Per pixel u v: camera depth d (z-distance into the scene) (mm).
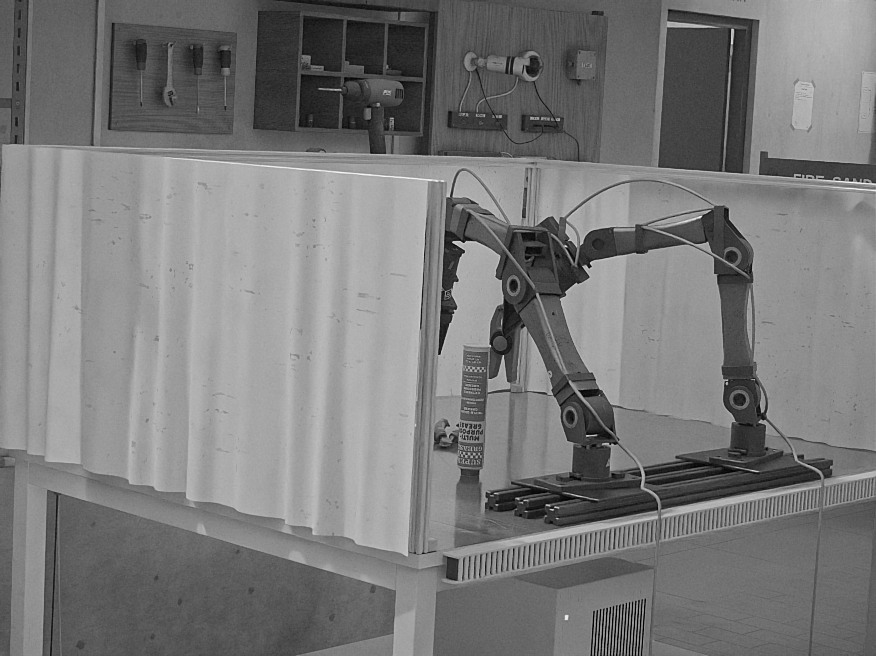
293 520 3025
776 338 4158
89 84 6156
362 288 2897
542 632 3644
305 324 2993
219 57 6488
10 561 4007
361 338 2904
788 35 12102
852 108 12698
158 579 4288
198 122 6457
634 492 3248
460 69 7141
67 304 3410
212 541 4385
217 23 6488
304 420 3009
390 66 6999
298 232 2982
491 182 4507
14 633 3622
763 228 4167
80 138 6155
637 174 4349
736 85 11941
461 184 4442
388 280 2869
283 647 4576
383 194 2861
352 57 6853
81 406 3418
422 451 2858
